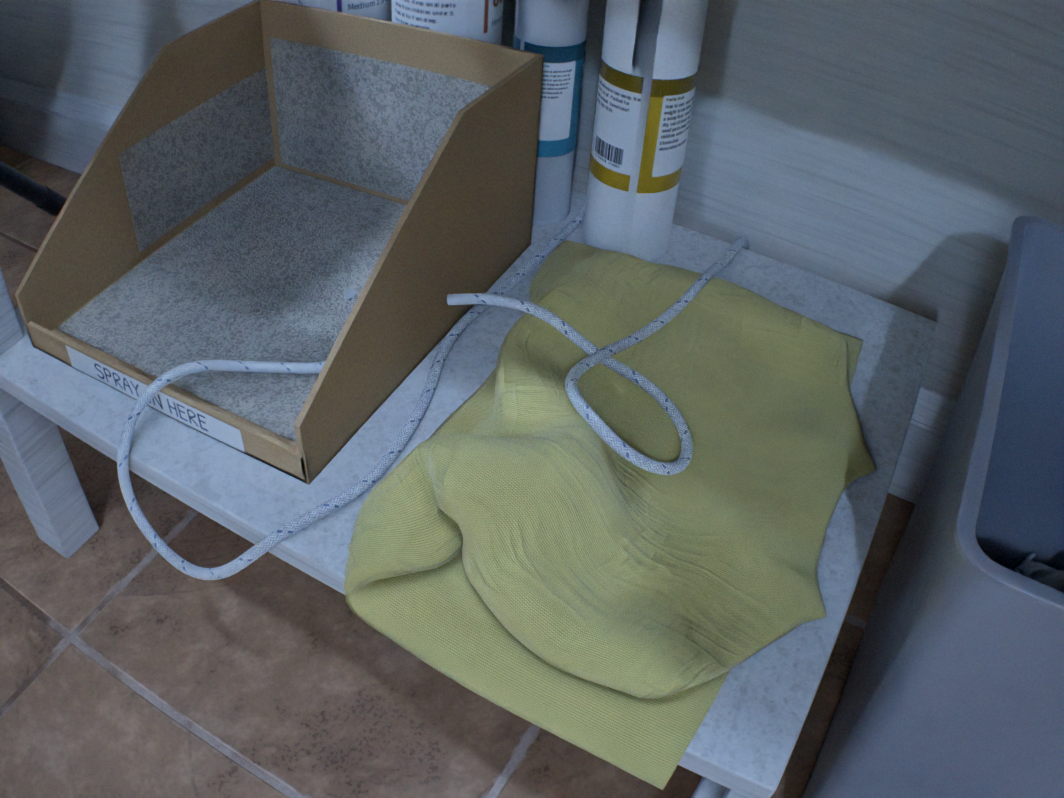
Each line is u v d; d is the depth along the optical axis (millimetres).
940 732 393
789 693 422
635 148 602
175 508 747
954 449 490
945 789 422
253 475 504
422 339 568
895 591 542
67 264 571
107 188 579
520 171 609
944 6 540
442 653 428
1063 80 524
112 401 540
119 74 997
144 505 747
